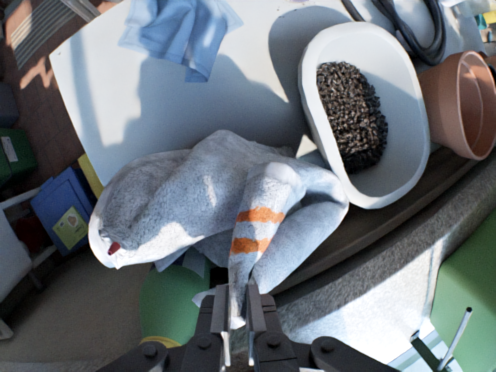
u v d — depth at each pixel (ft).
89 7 1.177
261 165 0.418
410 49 0.823
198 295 0.430
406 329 0.730
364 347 0.708
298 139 0.924
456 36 0.789
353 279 0.671
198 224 0.396
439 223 0.639
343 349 0.184
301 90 0.626
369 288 0.601
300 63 0.599
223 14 0.726
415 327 0.744
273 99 0.864
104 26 0.672
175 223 0.358
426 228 0.664
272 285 0.443
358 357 0.168
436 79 0.582
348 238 0.802
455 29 0.772
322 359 0.176
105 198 0.339
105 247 0.291
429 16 0.751
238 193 0.442
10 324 1.685
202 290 0.627
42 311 1.701
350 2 0.699
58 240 2.479
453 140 0.594
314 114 0.629
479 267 0.462
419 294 0.657
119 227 0.297
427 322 0.758
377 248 0.795
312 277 0.846
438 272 0.639
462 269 0.516
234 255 0.351
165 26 0.715
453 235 0.592
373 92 0.819
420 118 0.670
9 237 1.852
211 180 0.413
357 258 0.810
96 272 2.166
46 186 2.274
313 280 0.827
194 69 0.791
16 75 2.569
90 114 0.789
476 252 0.520
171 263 0.659
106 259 0.341
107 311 1.247
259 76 0.830
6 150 2.390
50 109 2.976
